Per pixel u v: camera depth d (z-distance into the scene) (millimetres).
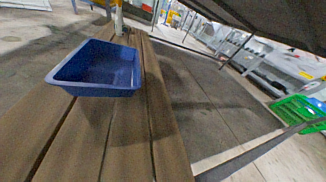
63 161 130
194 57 1614
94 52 321
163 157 180
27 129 139
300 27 499
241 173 407
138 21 2190
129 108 231
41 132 142
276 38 962
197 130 494
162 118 245
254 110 941
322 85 1173
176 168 175
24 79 361
